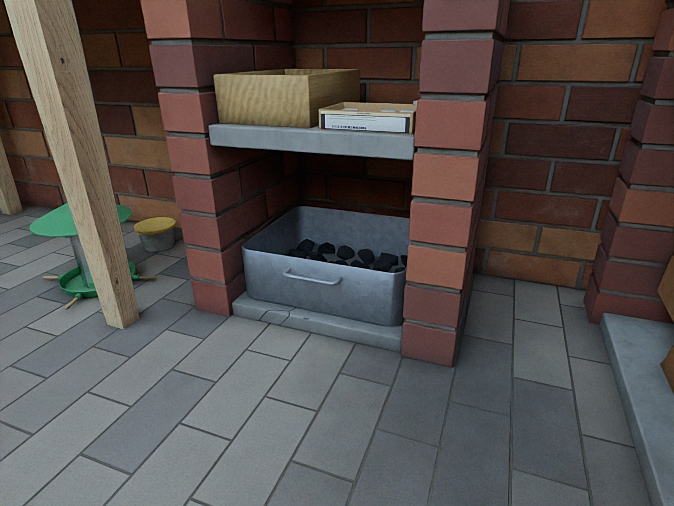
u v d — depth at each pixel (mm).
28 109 1558
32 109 1551
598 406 749
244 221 1008
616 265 906
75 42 760
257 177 1036
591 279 1012
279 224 1144
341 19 1052
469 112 645
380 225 1168
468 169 679
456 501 594
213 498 601
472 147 664
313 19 1075
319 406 755
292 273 941
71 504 595
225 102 826
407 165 1139
